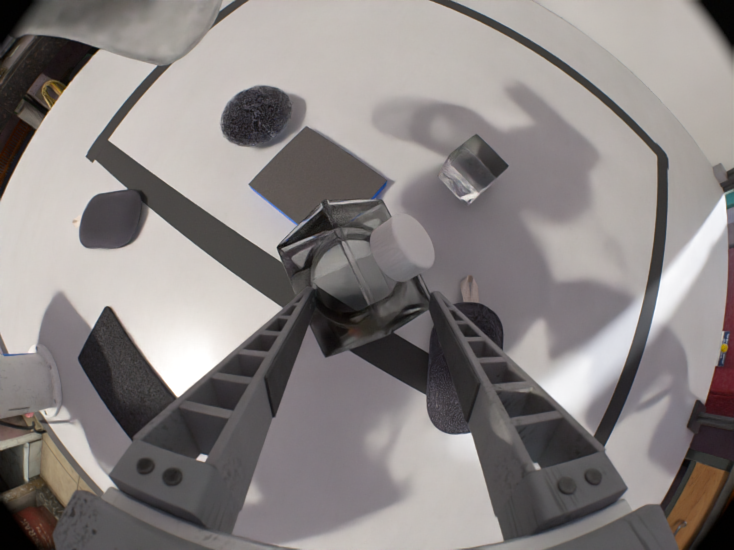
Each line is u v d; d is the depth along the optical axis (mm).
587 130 352
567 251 317
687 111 350
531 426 58
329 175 305
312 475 268
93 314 283
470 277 303
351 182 305
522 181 329
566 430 56
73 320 280
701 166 375
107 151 321
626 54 375
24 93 339
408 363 291
